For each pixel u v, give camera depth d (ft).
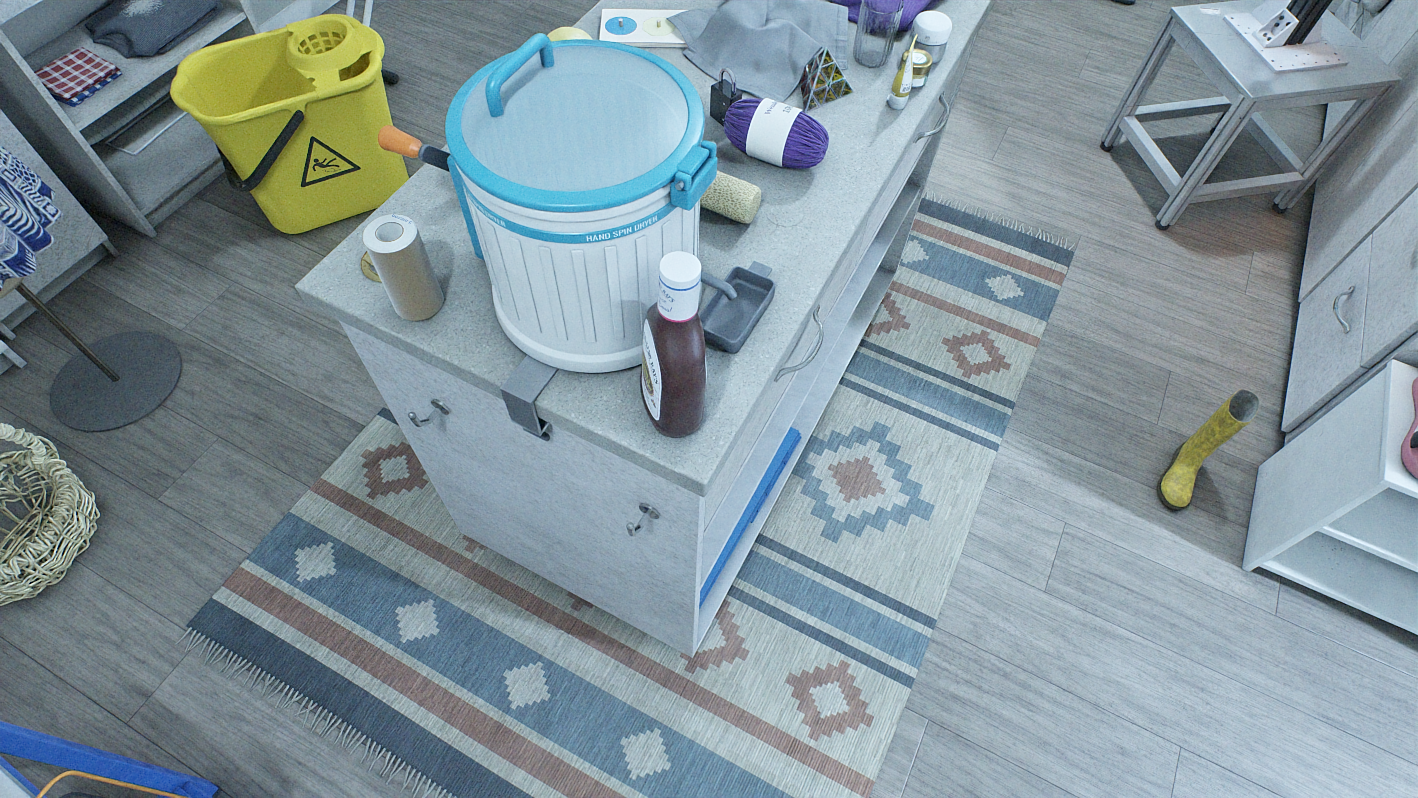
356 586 5.776
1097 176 8.356
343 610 5.679
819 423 6.621
